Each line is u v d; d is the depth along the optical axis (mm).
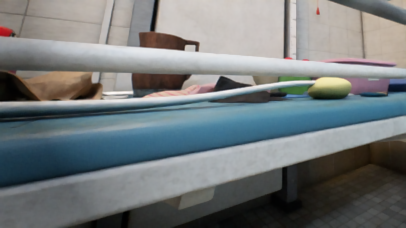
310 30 1503
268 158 265
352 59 668
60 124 180
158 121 210
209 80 887
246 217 992
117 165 186
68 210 161
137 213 723
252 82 1001
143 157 196
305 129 310
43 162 159
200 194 266
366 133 385
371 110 408
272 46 1158
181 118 225
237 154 243
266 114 279
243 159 246
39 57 133
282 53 1190
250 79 997
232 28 1037
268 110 289
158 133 204
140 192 188
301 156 294
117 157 184
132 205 184
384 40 1702
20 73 692
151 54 169
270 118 278
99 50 151
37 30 729
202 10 964
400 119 461
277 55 1168
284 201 1062
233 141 246
